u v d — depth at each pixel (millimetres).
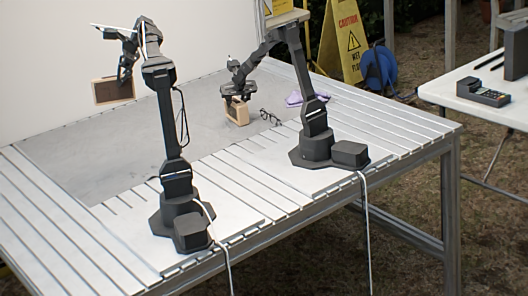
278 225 2357
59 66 3135
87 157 2895
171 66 2252
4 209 2594
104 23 3213
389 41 5635
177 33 3441
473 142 4348
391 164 2623
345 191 2510
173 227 2314
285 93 3276
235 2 3598
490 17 6180
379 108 3029
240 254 2306
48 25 3069
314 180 2512
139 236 2311
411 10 6299
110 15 3221
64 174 2784
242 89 2963
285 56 5537
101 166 2812
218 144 2878
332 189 2478
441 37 6045
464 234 3526
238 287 3330
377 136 2803
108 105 3310
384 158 2611
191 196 2320
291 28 2584
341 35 5159
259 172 2638
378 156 2621
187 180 2319
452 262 2994
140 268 2183
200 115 3152
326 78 3389
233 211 2385
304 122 2598
